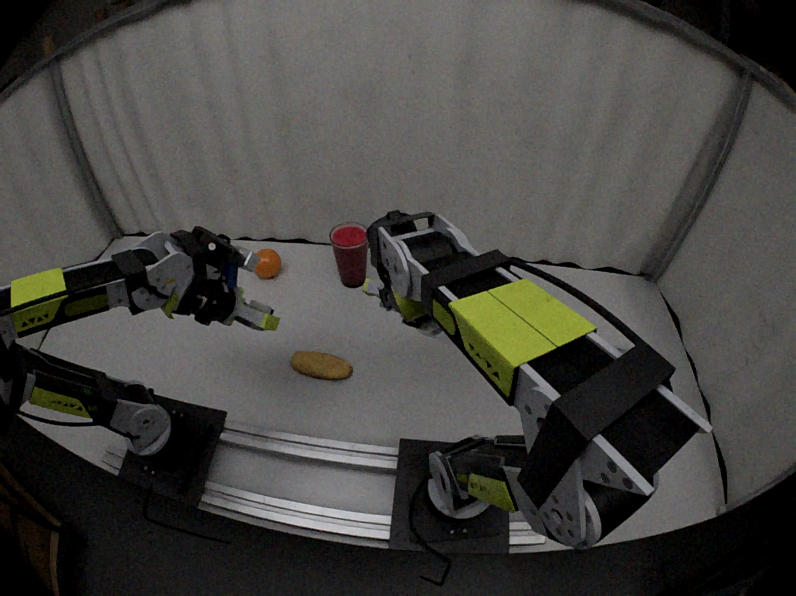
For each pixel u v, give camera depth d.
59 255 0.771
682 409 0.142
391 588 0.936
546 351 0.193
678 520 0.477
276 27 0.562
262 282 0.875
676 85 0.538
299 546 1.017
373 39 0.583
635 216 0.817
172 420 0.505
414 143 0.746
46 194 0.669
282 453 0.557
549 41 0.540
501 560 0.996
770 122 0.411
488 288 0.263
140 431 0.427
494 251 0.296
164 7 0.495
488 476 0.265
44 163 0.636
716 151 0.615
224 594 0.858
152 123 0.722
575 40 0.529
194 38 0.568
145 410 0.422
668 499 0.511
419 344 0.764
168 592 0.811
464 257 0.311
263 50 0.606
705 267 0.716
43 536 0.626
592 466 0.144
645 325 0.810
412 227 0.415
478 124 0.704
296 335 0.770
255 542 1.008
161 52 0.581
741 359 0.551
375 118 0.711
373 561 0.998
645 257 0.889
